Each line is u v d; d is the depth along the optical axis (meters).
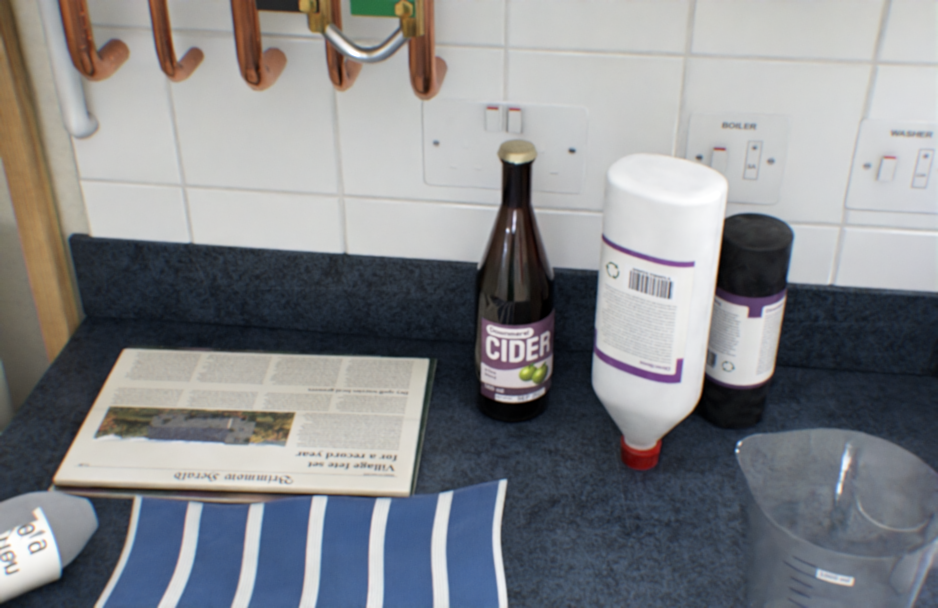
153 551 0.940
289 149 1.097
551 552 0.945
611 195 0.893
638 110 1.036
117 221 1.162
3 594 0.872
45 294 1.180
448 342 1.185
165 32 0.972
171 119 1.098
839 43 0.984
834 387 1.125
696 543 0.954
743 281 0.989
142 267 1.180
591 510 0.985
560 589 0.912
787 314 1.120
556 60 1.021
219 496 0.990
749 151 1.042
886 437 1.064
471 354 1.168
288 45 1.043
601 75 1.023
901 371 1.138
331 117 1.075
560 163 1.070
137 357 1.139
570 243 1.114
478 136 1.066
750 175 1.054
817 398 1.111
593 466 1.030
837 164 1.041
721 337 1.026
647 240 0.887
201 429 1.047
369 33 1.028
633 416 0.979
